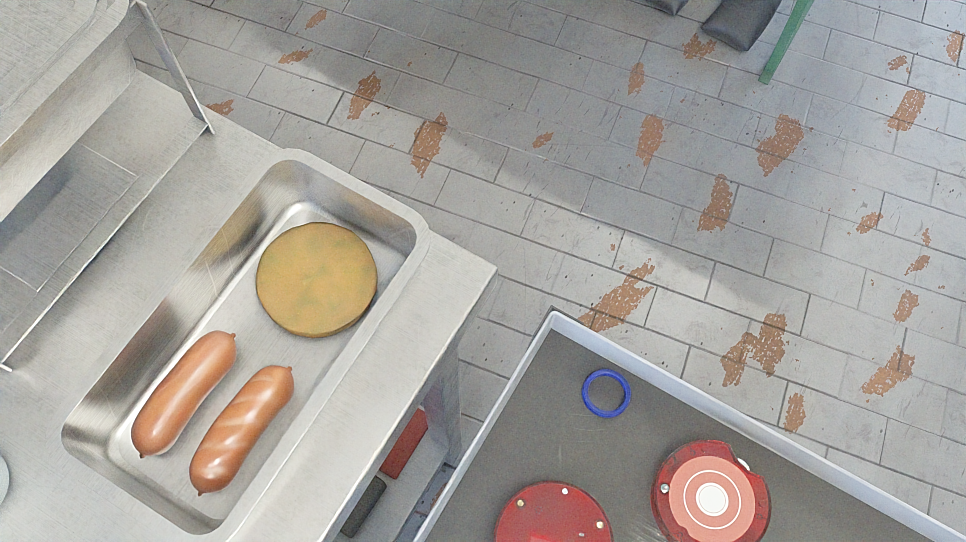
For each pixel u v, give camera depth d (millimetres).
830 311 1660
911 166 1797
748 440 728
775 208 1750
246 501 608
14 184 639
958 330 1650
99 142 801
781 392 1591
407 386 711
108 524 662
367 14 1935
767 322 1648
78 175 761
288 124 1811
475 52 1897
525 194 1753
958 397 1594
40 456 682
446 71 1875
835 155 1805
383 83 1858
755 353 1622
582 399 740
